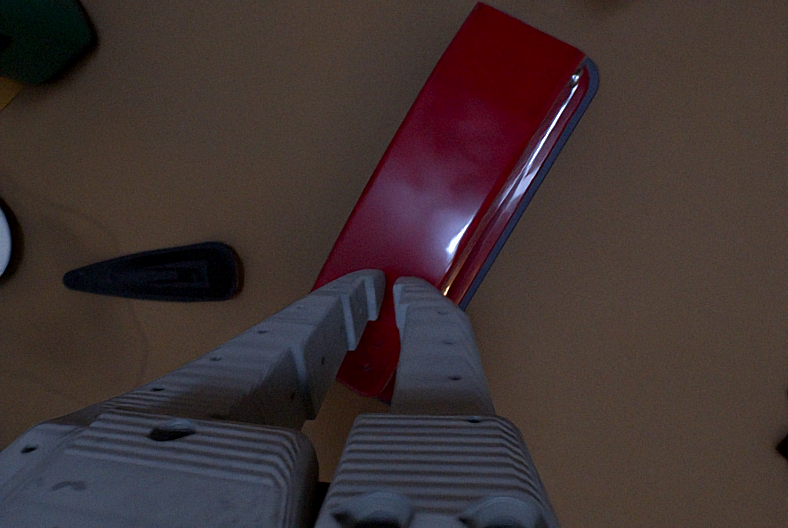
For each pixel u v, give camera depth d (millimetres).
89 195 209
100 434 51
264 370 79
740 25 147
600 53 156
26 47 180
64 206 213
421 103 131
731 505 164
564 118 154
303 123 183
